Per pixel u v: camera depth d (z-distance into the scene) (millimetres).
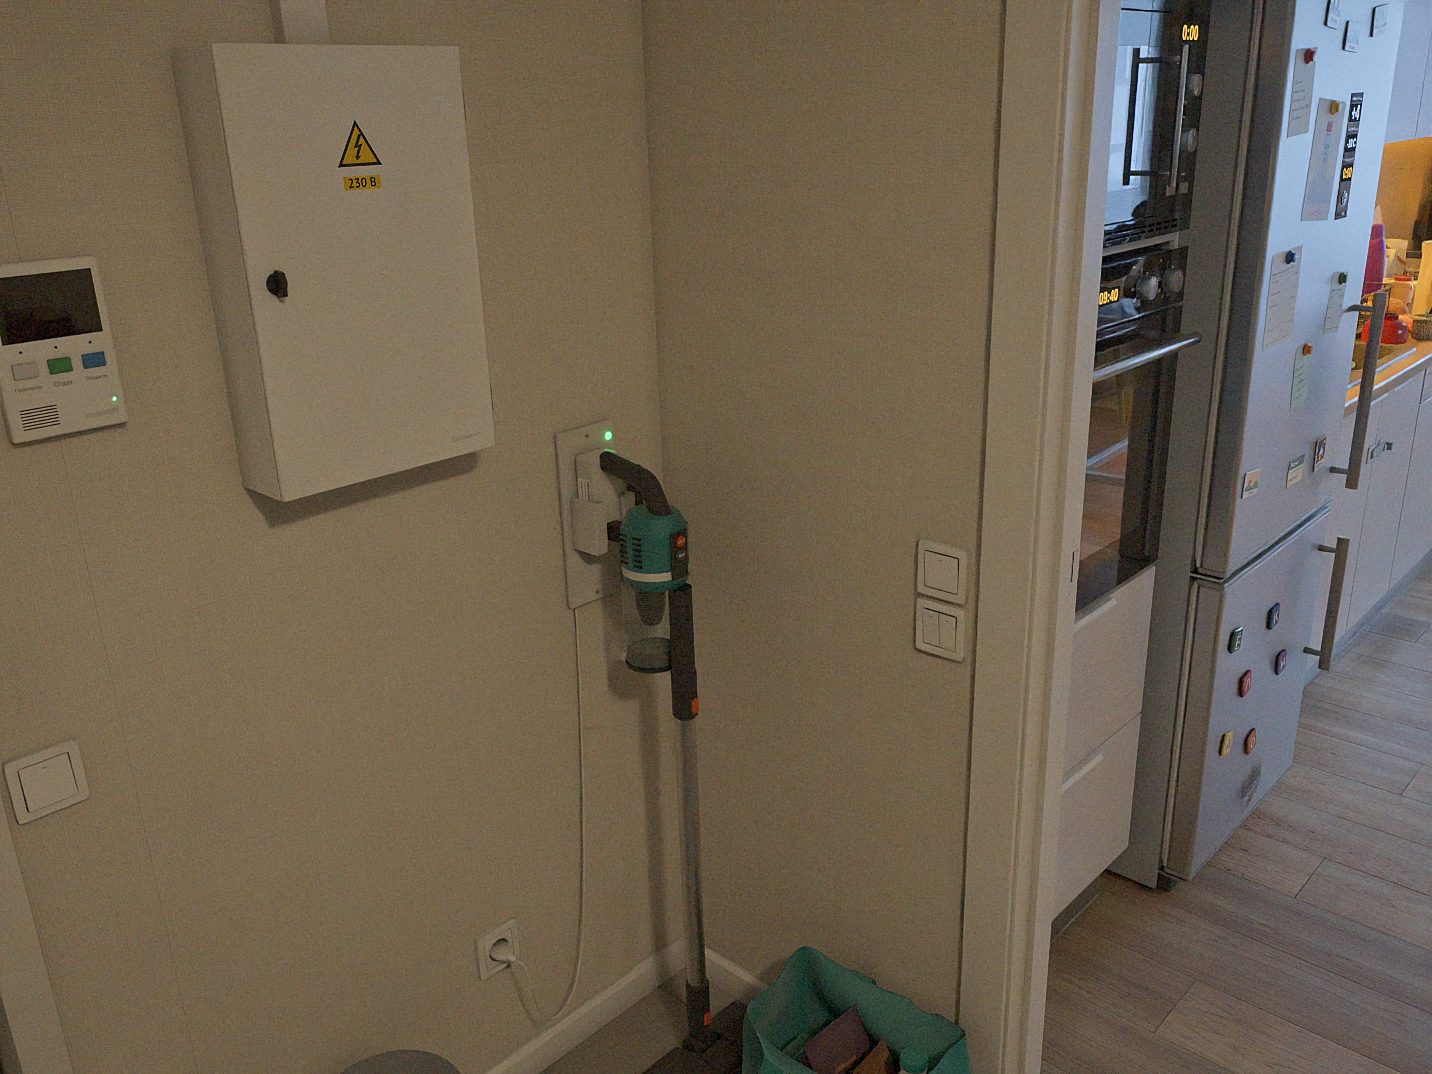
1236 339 2145
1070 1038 2206
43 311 1305
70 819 1463
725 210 1836
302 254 1417
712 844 2273
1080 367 1567
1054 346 1528
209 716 1568
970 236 1561
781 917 2189
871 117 1616
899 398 1706
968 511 1676
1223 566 2273
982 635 1702
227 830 1621
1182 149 1979
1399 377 3221
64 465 1374
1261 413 2228
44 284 1300
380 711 1763
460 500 1790
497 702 1925
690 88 1820
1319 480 2581
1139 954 2415
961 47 1500
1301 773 3031
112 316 1378
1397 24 2333
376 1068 1849
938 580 1732
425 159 1509
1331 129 2184
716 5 1745
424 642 1795
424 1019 1952
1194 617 2344
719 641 2107
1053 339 1523
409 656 1781
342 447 1508
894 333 1682
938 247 1598
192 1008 1639
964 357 1615
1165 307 2085
